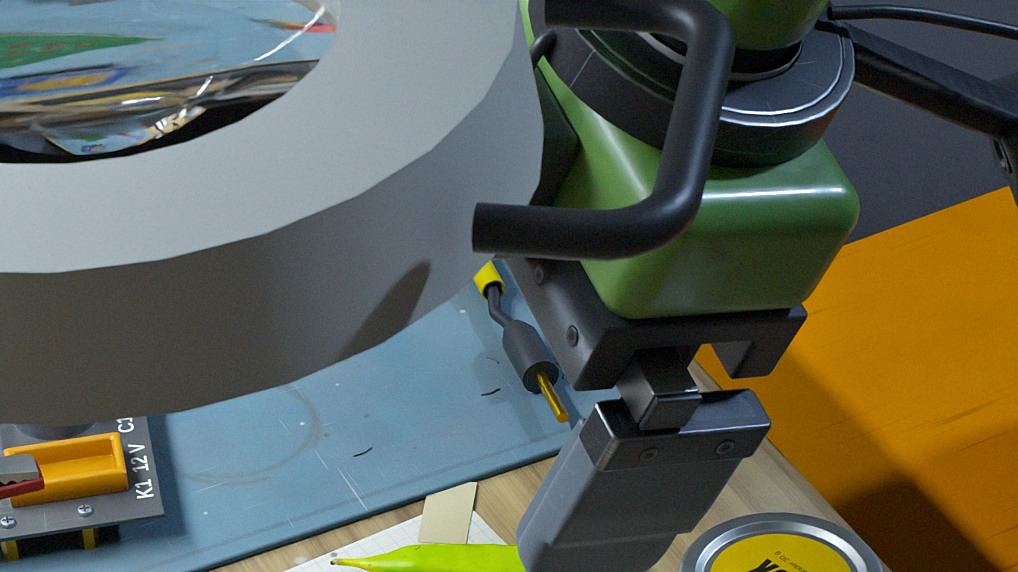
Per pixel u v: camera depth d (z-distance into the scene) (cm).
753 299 61.7
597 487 63.3
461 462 91.9
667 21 50.4
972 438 111.9
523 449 92.2
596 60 59.5
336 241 45.1
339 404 94.9
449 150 46.2
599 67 59.5
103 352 44.8
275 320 45.1
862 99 226.2
